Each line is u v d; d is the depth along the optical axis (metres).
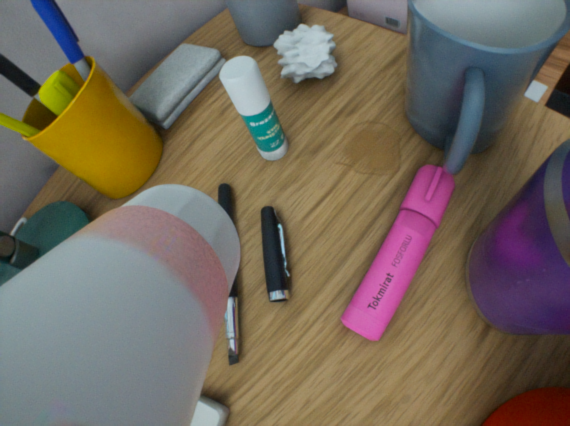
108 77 0.193
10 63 0.164
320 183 0.206
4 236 0.185
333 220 0.194
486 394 0.129
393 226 0.171
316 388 0.157
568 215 0.064
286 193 0.210
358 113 0.221
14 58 0.215
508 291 0.100
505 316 0.111
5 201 0.279
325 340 0.167
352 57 0.246
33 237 0.234
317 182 0.207
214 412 0.153
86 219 0.233
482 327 0.144
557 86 0.942
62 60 0.250
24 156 0.273
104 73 0.187
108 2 0.247
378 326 0.150
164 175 0.246
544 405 0.103
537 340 0.131
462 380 0.136
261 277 0.191
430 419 0.133
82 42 0.254
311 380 0.159
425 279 0.165
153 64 0.335
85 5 0.233
